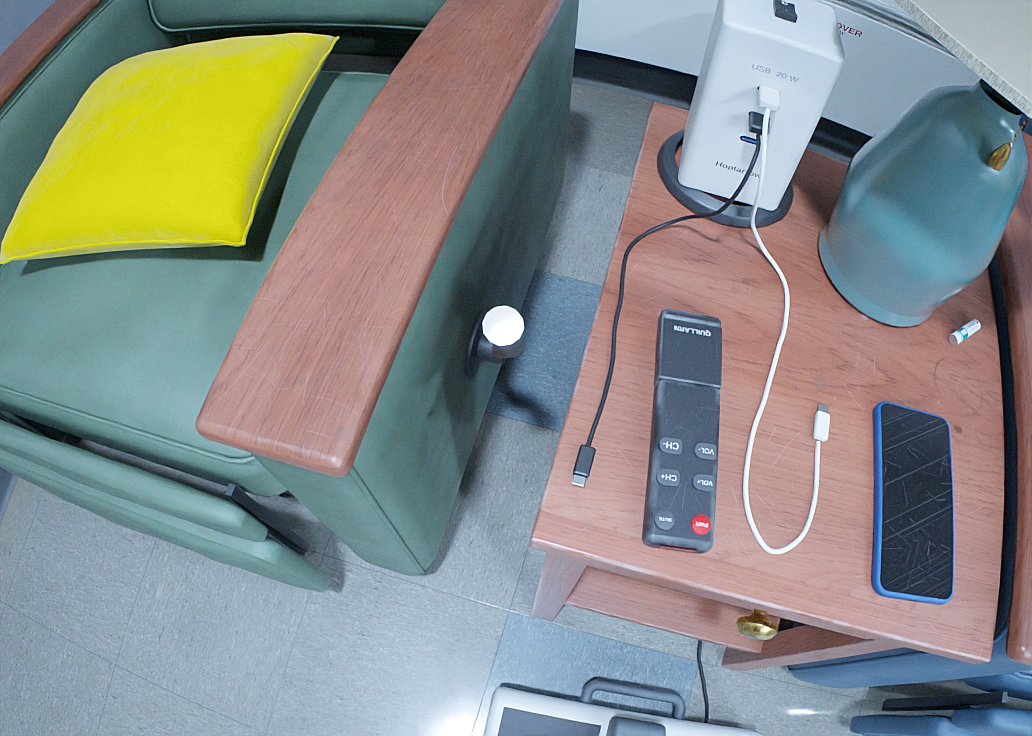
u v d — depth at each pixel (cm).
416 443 62.3
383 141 50.4
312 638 100.1
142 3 75.4
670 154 51.2
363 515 60.7
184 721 95.9
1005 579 43.6
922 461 43.4
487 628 100.5
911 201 36.0
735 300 48.3
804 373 46.5
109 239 62.0
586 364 46.7
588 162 127.4
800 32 33.3
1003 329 50.3
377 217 47.8
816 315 48.0
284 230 68.3
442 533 91.9
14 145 66.1
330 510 62.1
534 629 100.4
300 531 105.1
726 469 44.3
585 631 100.2
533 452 108.6
